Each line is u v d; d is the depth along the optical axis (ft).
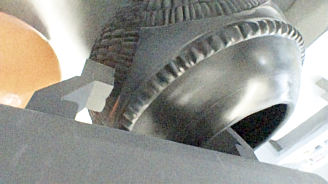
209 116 0.286
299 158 5.877
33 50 0.328
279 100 0.316
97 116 0.373
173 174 0.167
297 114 1.184
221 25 0.282
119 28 0.330
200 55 0.272
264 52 0.292
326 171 10.575
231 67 0.277
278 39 0.309
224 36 0.270
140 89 0.294
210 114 0.285
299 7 0.740
